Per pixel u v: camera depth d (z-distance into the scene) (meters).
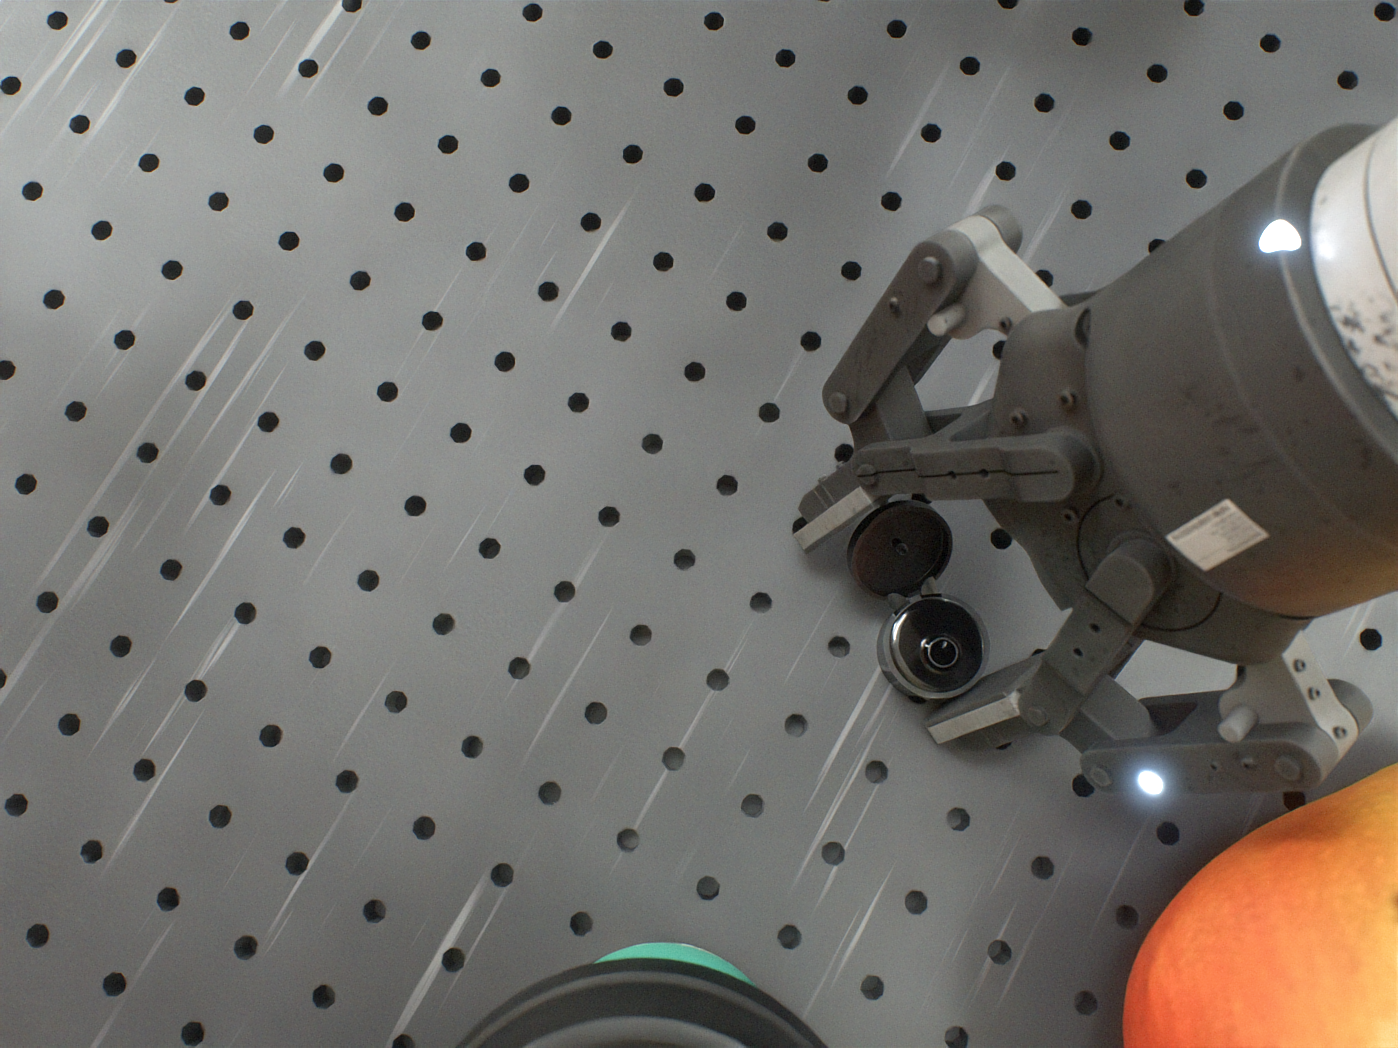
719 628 0.355
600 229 0.378
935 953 0.338
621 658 0.354
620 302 0.373
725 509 0.361
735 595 0.357
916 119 0.382
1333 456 0.190
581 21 0.390
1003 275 0.261
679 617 0.356
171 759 0.351
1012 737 0.318
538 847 0.345
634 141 0.383
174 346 0.373
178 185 0.382
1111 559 0.253
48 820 0.348
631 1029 0.209
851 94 0.389
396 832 0.346
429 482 0.364
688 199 0.379
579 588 0.358
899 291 0.272
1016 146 0.380
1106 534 0.262
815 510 0.335
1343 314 0.188
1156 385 0.211
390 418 0.368
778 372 0.369
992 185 0.378
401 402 0.369
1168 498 0.214
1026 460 0.257
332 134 0.385
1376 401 0.187
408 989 0.338
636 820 0.346
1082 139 0.380
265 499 0.364
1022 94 0.383
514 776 0.348
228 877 0.345
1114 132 0.381
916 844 0.343
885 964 0.338
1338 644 0.351
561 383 0.369
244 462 0.366
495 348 0.371
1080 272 0.373
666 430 0.366
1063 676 0.281
